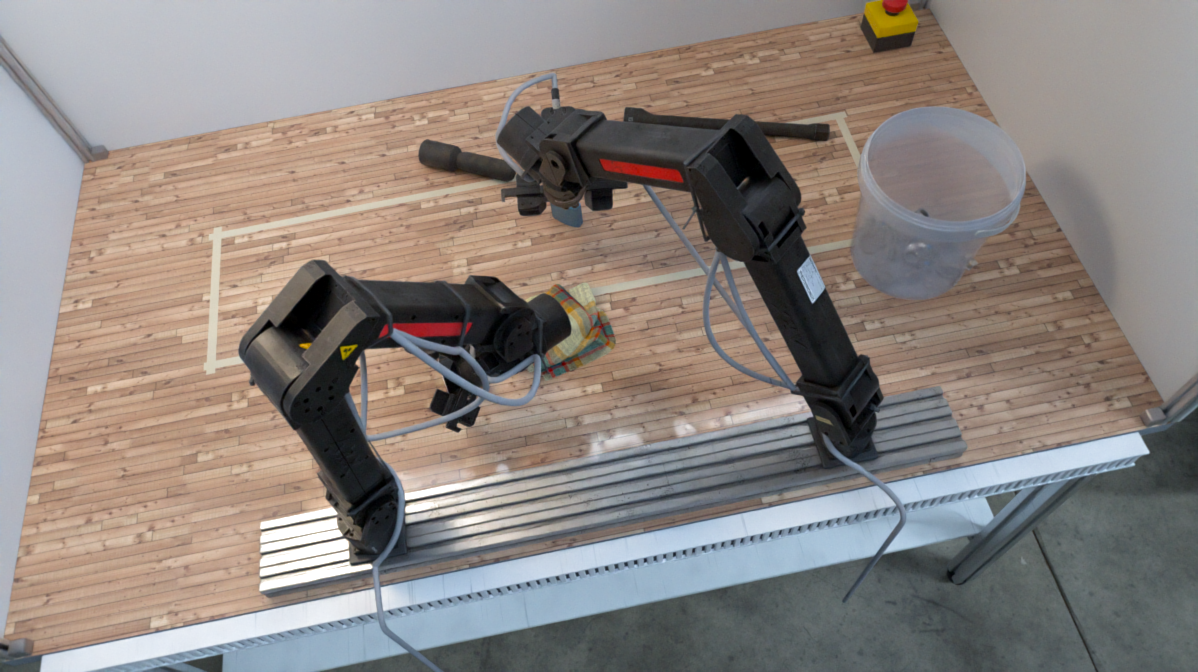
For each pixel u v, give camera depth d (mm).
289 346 737
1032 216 1281
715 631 1789
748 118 833
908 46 1480
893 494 1043
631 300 1252
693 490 1068
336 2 1323
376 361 1227
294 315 778
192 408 1208
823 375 951
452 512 1071
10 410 1154
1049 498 1345
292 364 726
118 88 1380
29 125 1328
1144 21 1019
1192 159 987
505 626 1595
